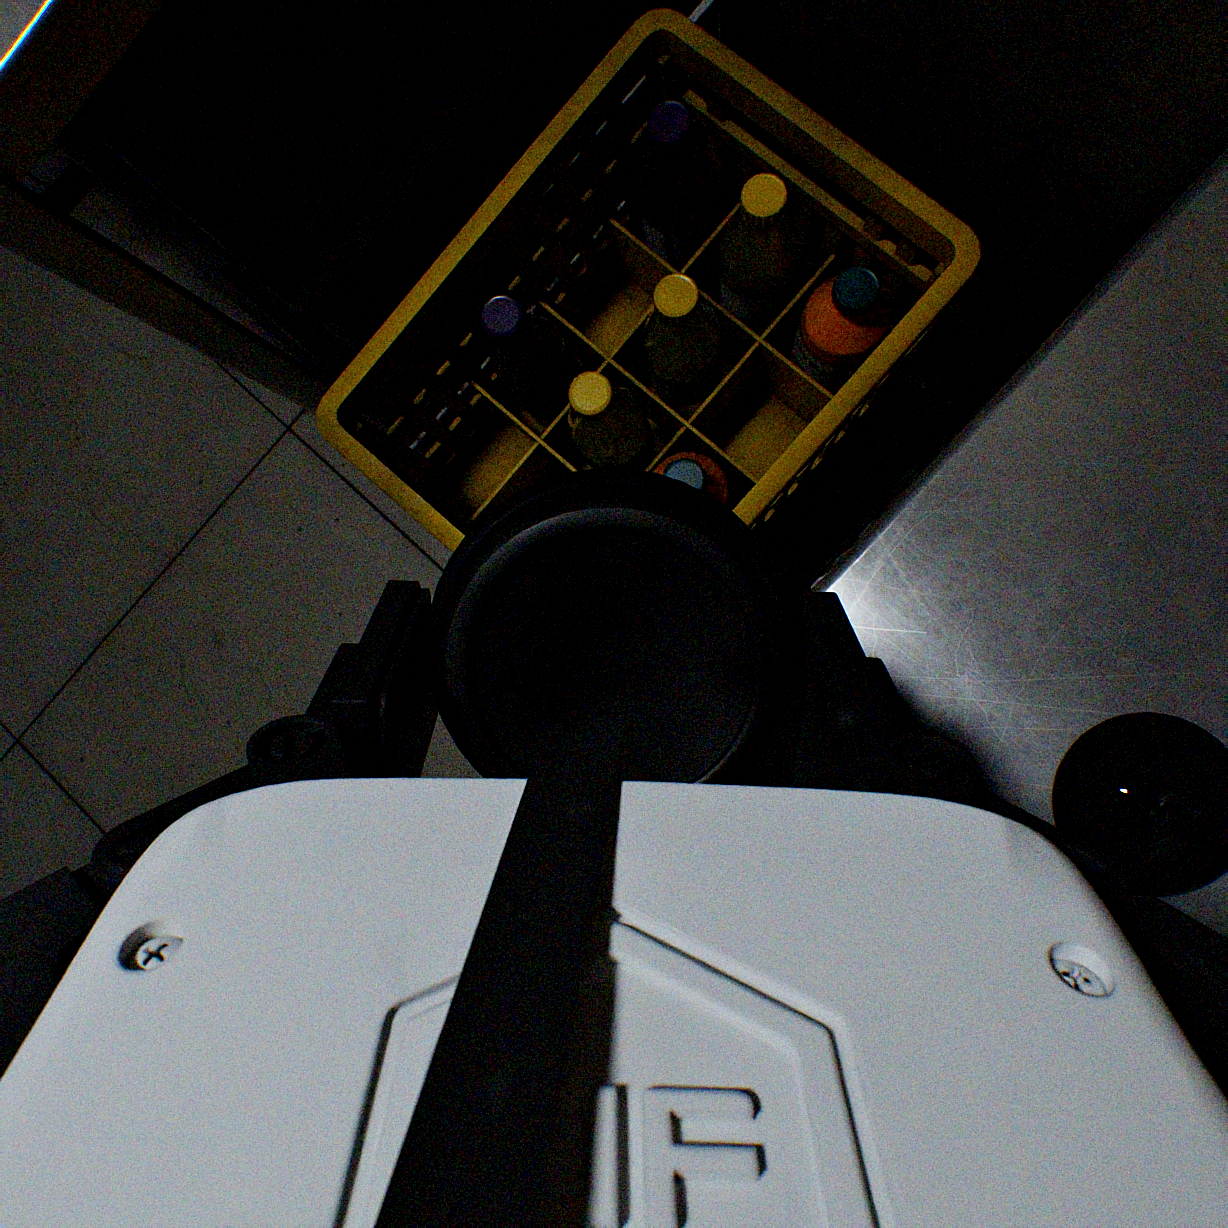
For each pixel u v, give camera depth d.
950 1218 0.061
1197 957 0.106
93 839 1.261
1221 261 0.286
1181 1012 0.099
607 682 0.148
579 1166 0.063
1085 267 0.794
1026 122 0.700
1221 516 0.283
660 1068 0.070
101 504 1.281
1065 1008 0.075
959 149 0.788
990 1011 0.075
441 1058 0.065
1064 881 0.088
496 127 0.844
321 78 0.802
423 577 1.207
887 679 0.151
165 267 1.283
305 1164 0.062
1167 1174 0.065
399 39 0.792
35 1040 0.073
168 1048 0.071
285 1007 0.073
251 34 0.813
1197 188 0.289
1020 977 0.078
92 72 0.454
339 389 0.670
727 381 0.766
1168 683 0.283
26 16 0.410
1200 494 0.284
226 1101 0.067
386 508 1.219
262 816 0.092
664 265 0.776
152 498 1.270
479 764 0.150
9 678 1.291
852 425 0.831
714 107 0.706
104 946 0.080
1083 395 0.291
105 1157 0.064
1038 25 0.620
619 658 0.147
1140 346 0.289
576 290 0.882
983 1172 0.063
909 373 1.125
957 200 0.853
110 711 1.265
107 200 1.301
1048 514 0.291
